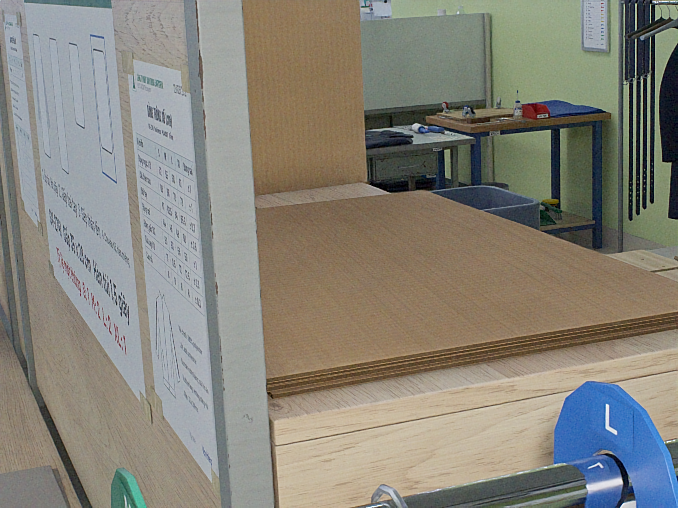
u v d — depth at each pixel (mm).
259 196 1571
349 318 953
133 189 1026
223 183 750
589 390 488
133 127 990
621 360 878
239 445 789
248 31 1530
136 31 935
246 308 772
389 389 836
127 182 1047
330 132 1603
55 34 1336
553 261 1097
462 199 6028
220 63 734
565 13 7804
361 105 1614
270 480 802
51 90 1421
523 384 852
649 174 7168
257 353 780
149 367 1060
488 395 843
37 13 1454
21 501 1572
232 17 731
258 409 788
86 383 1459
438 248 1171
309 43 1567
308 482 806
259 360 782
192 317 875
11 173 1965
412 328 917
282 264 1139
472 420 843
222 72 736
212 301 773
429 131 7121
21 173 1849
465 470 849
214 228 754
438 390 830
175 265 906
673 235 7022
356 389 840
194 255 844
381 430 818
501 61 8679
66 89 1309
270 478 801
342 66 1592
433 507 446
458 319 935
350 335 908
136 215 1028
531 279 1039
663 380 896
